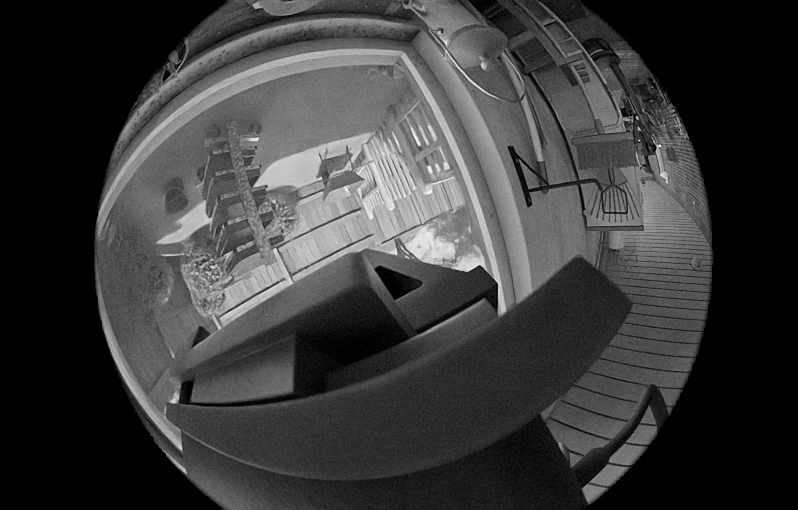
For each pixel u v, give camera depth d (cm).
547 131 55.4
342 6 11.6
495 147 31.1
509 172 32.9
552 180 51.9
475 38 10.2
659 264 76.2
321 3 8.8
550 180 50.8
